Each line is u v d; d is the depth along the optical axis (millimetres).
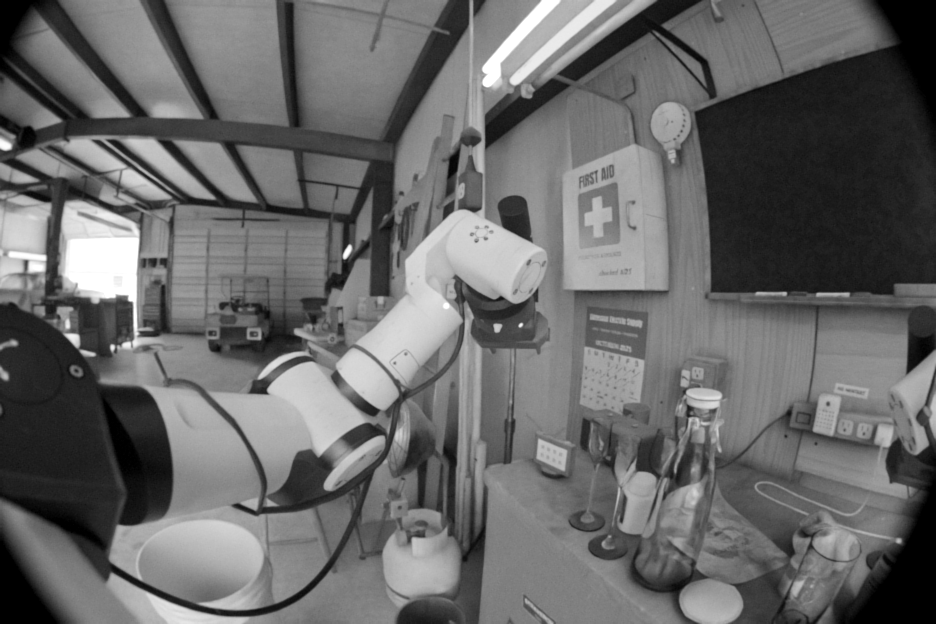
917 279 262
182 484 148
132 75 2629
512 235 373
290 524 1594
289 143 4280
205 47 2522
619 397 1049
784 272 557
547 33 658
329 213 10146
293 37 2654
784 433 532
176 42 2289
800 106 461
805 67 418
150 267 7927
